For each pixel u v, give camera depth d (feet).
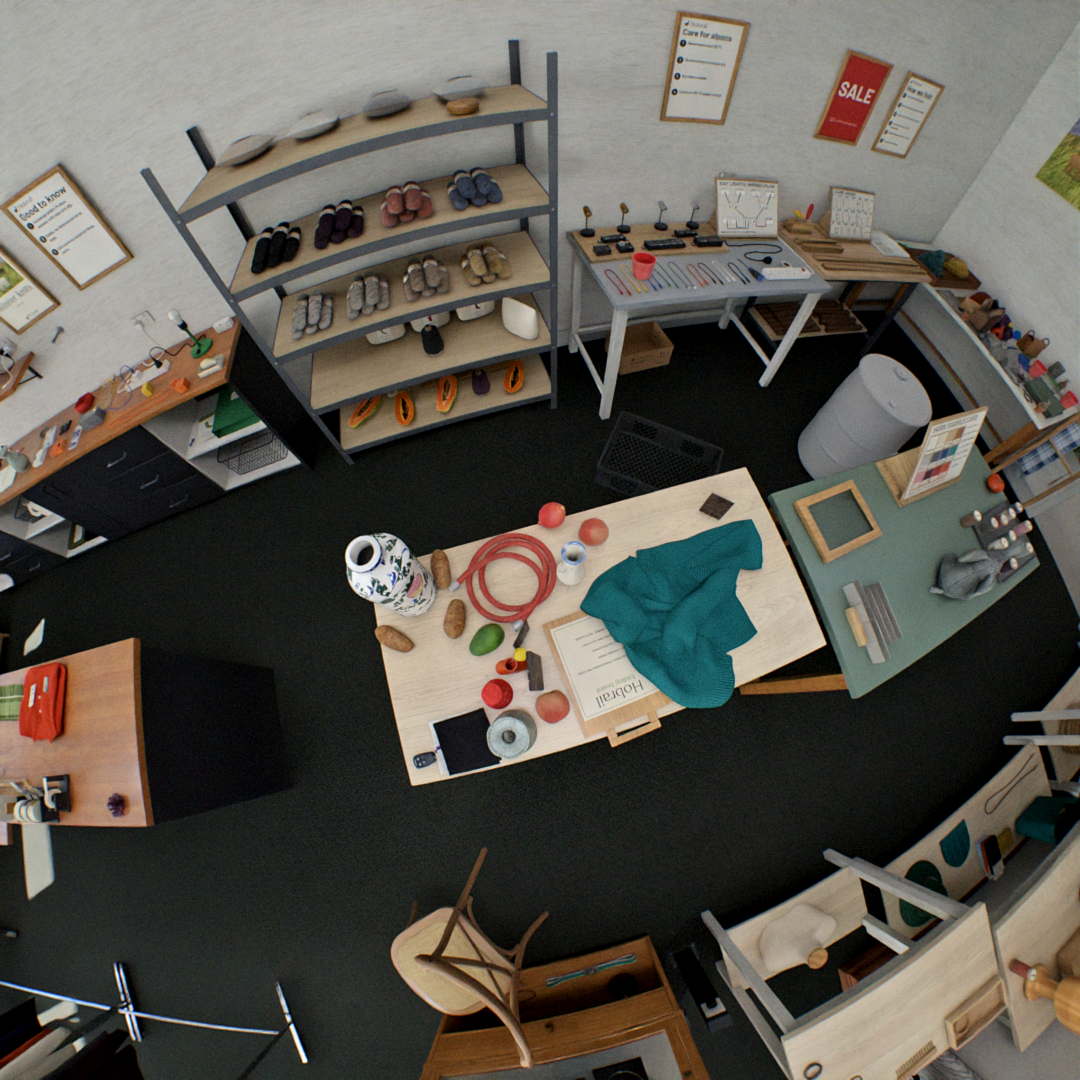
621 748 5.628
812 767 5.295
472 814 5.288
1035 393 4.903
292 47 2.537
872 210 5.895
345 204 3.945
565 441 7.670
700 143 4.878
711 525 3.787
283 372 5.147
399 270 5.530
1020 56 2.646
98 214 2.997
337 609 6.534
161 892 4.354
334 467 7.621
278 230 3.830
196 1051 3.089
